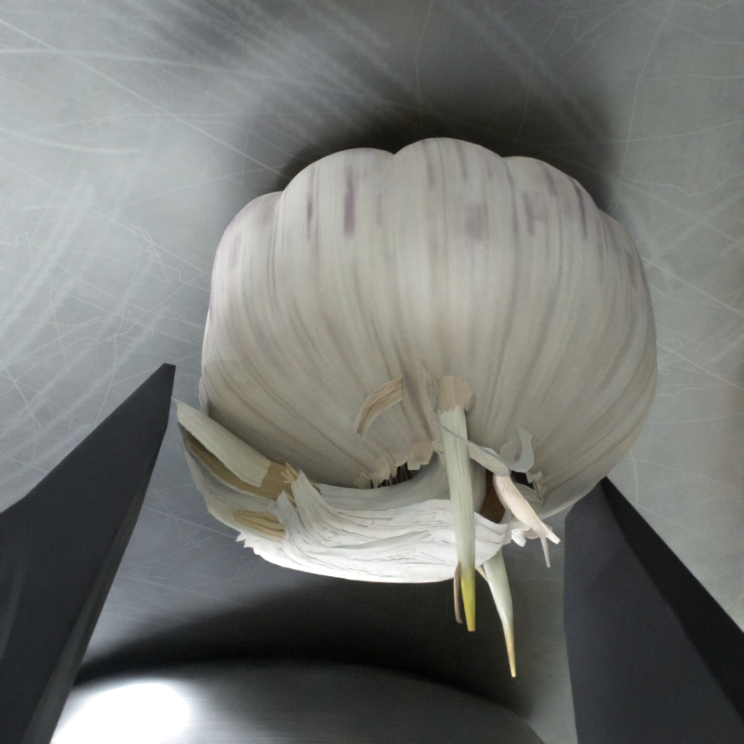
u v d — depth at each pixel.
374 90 0.155
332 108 0.157
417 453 0.149
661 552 0.153
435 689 0.283
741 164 0.166
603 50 0.150
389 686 0.276
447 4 0.145
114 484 0.128
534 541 0.249
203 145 0.162
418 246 0.140
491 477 0.159
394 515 0.146
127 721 0.264
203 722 0.259
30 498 0.121
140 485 0.132
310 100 0.156
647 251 0.180
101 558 0.116
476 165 0.148
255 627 0.279
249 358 0.148
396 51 0.150
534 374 0.144
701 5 0.145
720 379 0.206
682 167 0.166
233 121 0.159
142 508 0.236
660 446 0.222
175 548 0.248
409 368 0.142
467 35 0.148
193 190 0.169
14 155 0.162
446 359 0.141
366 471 0.152
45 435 0.215
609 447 0.157
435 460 0.152
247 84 0.154
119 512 0.124
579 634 0.161
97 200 0.170
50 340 0.194
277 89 0.155
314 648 0.288
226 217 0.173
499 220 0.143
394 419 0.146
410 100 0.157
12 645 0.101
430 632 0.282
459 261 0.139
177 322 0.191
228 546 0.248
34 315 0.189
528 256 0.142
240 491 0.147
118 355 0.197
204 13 0.145
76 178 0.166
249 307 0.147
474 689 0.311
